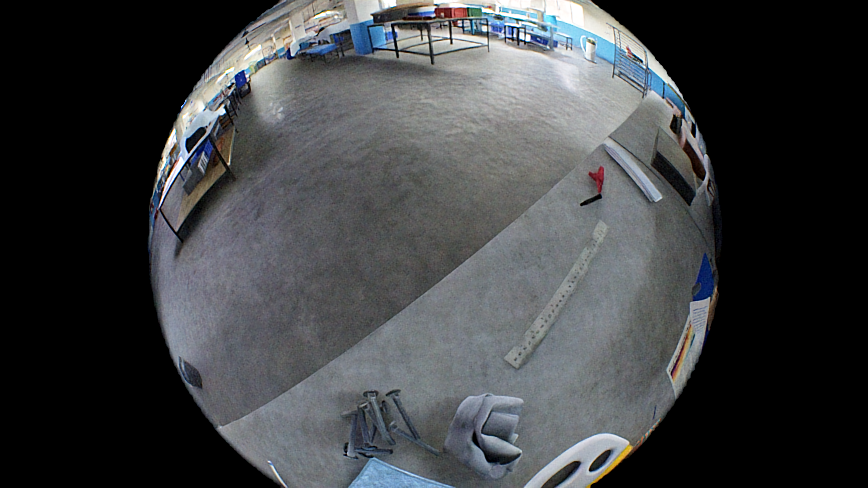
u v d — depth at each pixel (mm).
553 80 2513
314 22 10340
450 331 338
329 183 1708
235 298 1275
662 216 395
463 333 334
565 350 301
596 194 440
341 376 311
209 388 865
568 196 442
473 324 340
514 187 1519
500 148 1730
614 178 462
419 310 358
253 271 1375
